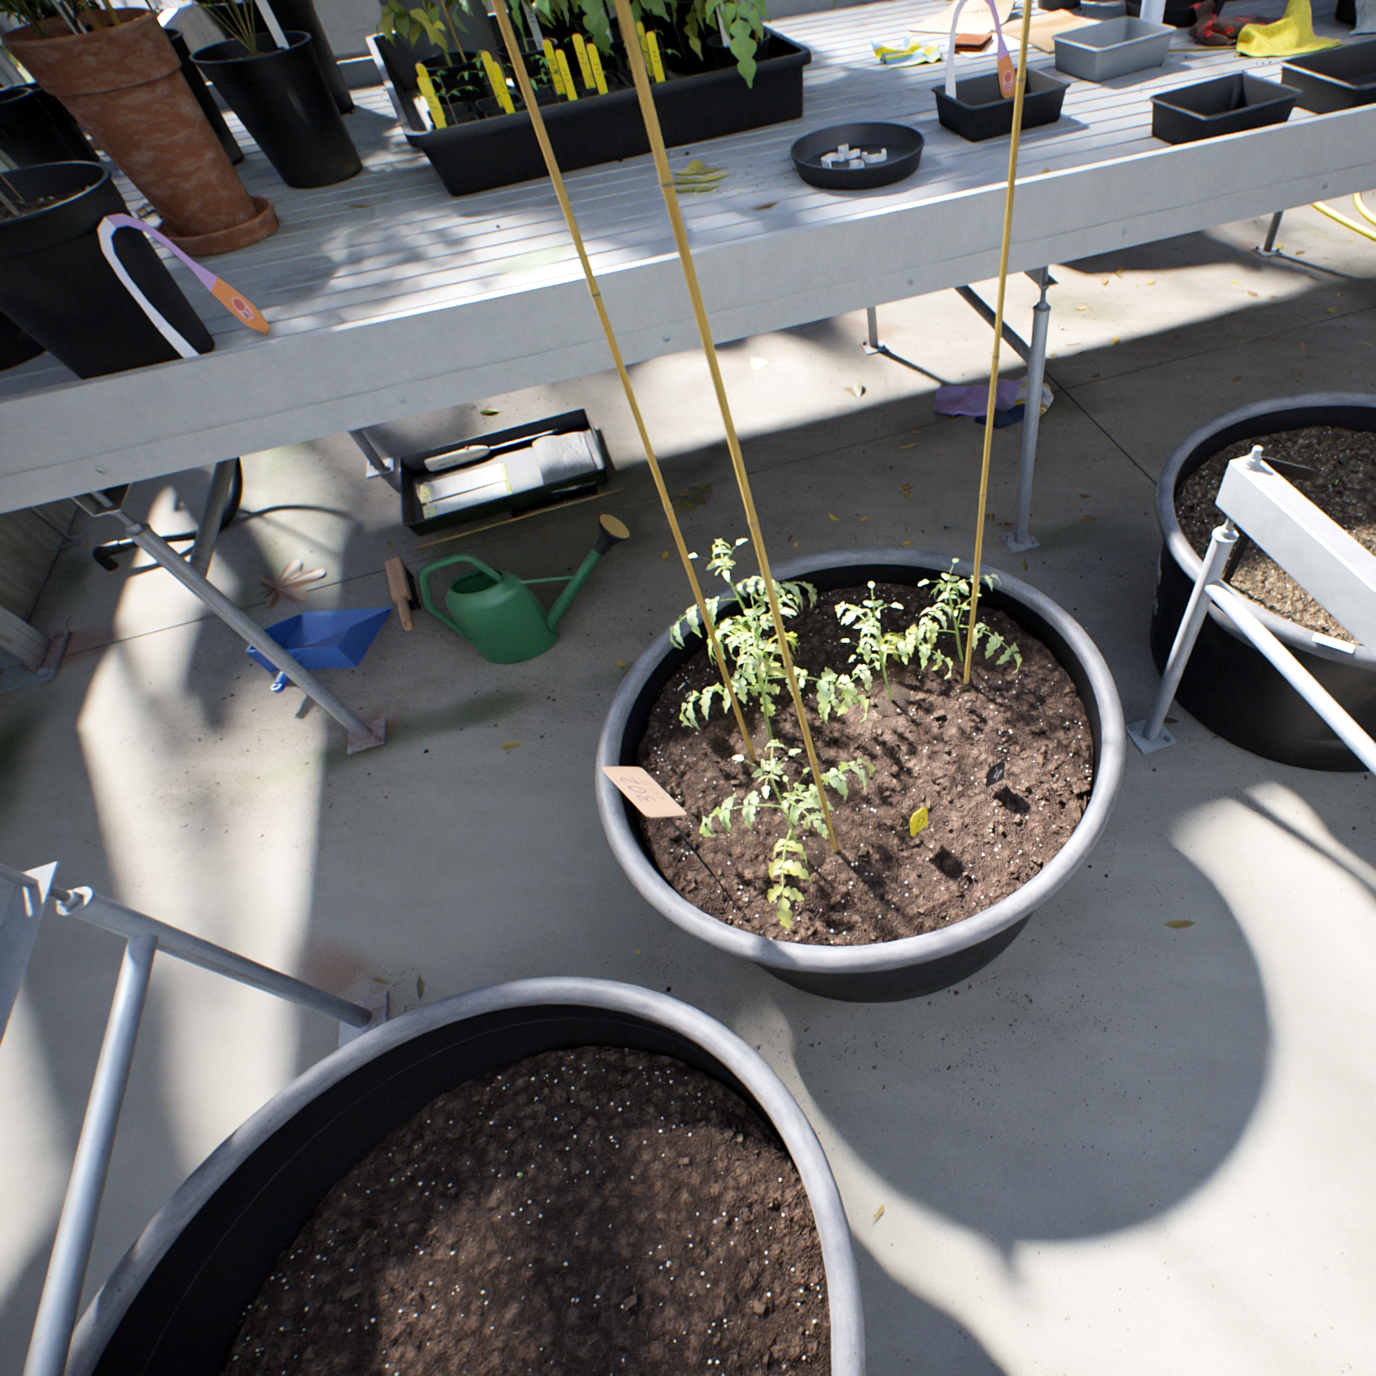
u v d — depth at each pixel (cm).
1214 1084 114.9
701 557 192.9
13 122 140.0
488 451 223.3
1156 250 279.8
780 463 214.8
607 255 119.1
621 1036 98.9
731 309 114.1
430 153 131.4
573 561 194.9
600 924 135.8
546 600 186.8
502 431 224.1
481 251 122.8
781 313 117.0
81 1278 72.4
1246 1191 106.7
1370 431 155.9
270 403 102.5
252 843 150.1
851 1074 118.7
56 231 87.8
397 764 159.6
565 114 134.1
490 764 158.2
